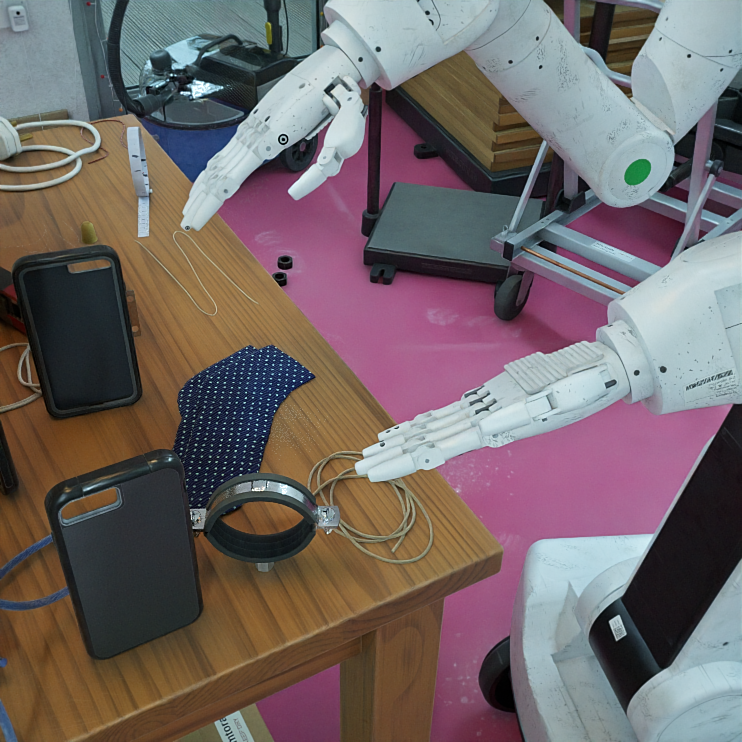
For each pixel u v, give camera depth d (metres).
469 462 2.085
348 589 0.717
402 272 2.672
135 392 0.868
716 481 1.022
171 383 0.901
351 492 0.795
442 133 3.148
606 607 1.189
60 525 0.571
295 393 0.893
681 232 2.872
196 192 0.756
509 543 1.907
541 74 0.856
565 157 0.942
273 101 0.741
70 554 0.588
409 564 0.737
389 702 0.863
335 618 0.696
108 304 0.813
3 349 0.934
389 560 0.736
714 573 1.022
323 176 0.689
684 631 1.066
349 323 2.478
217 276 1.044
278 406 0.875
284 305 1.004
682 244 2.138
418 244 2.657
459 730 1.590
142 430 0.849
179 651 0.672
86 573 0.604
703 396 0.605
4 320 0.965
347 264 2.699
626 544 1.415
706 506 1.036
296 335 0.963
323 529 0.763
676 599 1.080
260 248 2.756
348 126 0.688
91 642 0.644
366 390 0.898
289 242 2.785
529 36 0.831
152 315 0.985
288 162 3.057
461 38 0.735
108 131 1.320
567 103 0.885
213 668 0.662
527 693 1.308
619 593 1.186
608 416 2.213
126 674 0.657
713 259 0.592
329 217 2.903
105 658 0.661
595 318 2.517
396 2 0.712
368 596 0.712
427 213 2.793
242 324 0.976
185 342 0.951
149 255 1.075
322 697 1.632
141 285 1.028
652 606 1.120
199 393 0.881
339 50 0.724
